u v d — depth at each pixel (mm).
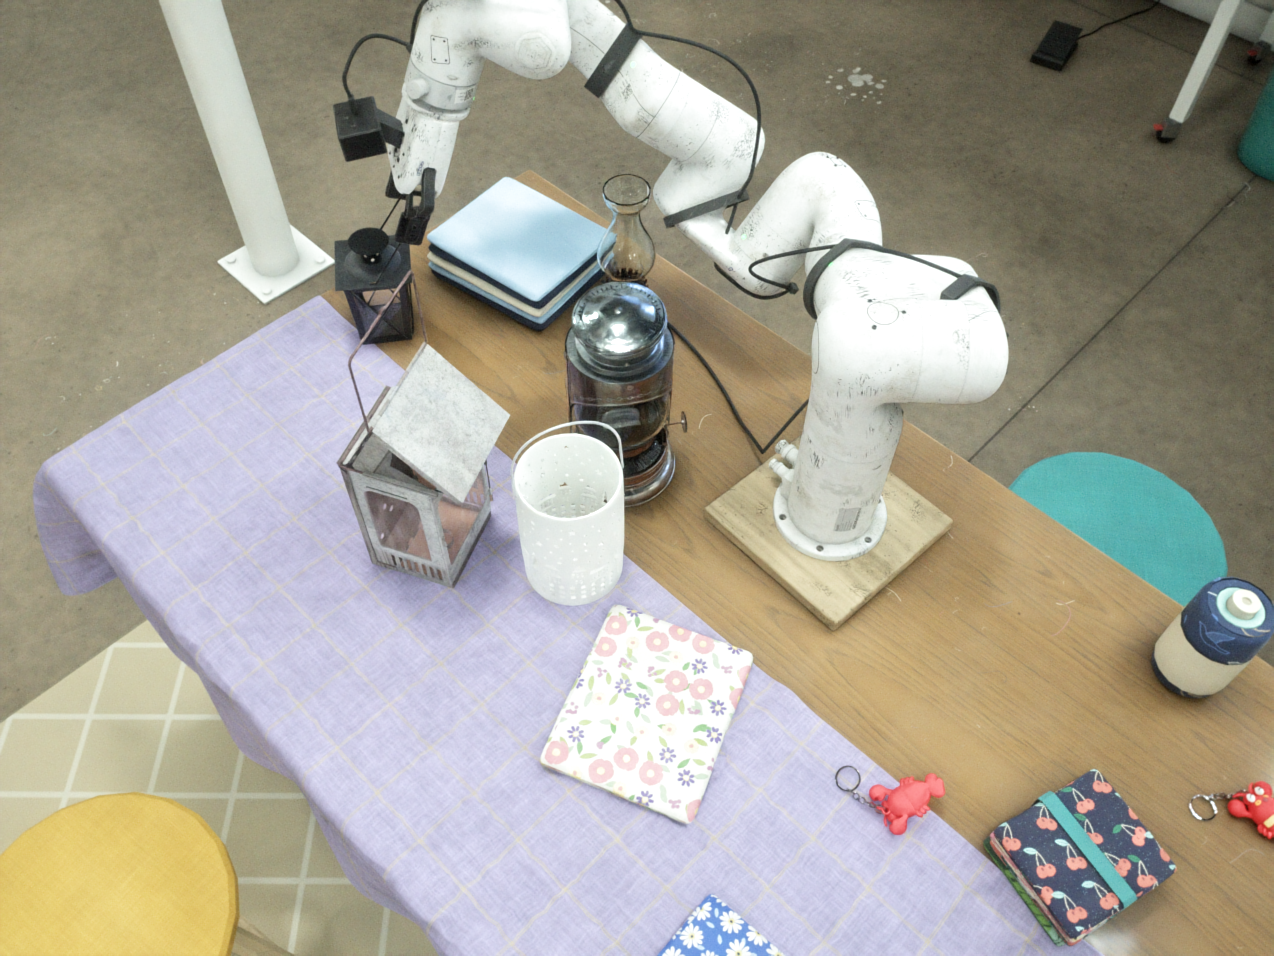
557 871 998
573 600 1156
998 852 990
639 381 1089
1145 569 1519
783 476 1209
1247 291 2552
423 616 1157
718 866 1001
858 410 1002
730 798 1040
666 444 1241
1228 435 2289
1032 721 1089
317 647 1134
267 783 1823
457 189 2760
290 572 1189
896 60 3115
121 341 2439
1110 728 1084
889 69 3088
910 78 3062
